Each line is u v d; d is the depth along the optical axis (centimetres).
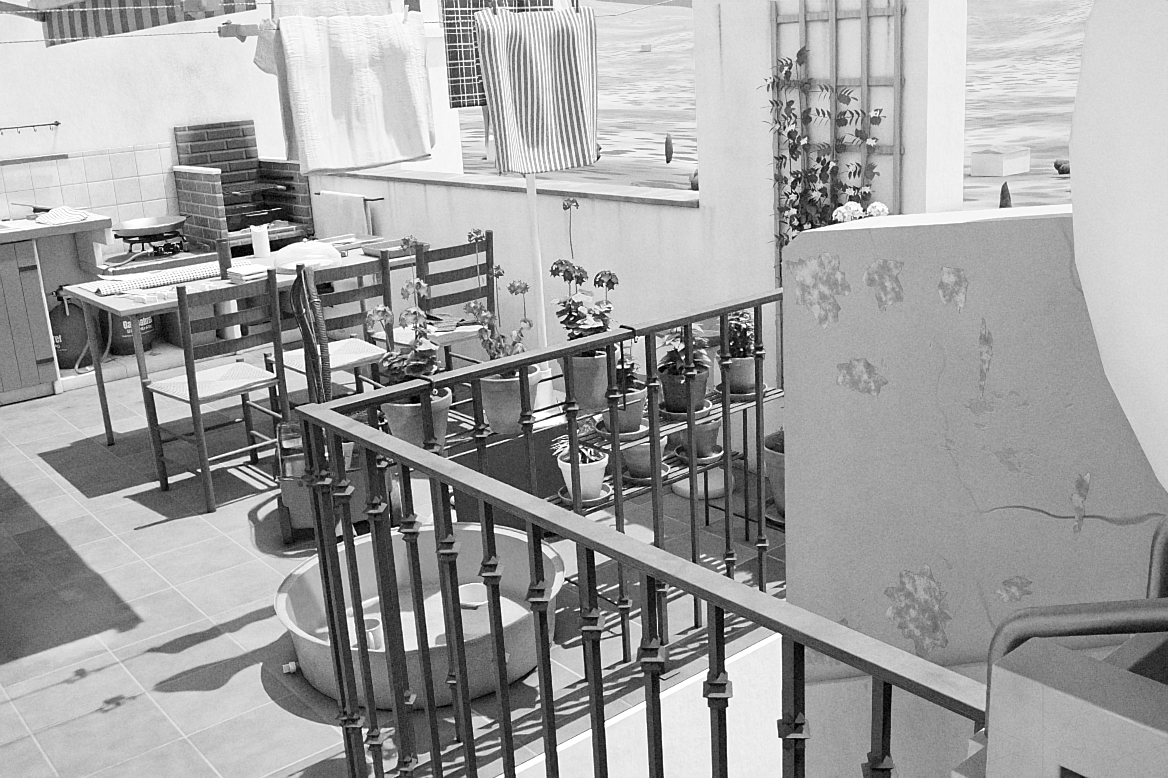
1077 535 172.5
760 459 311.5
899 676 118.6
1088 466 168.7
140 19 395.0
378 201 622.5
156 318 703.5
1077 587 174.4
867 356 196.5
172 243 642.2
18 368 598.0
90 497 457.8
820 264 200.1
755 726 319.4
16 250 587.1
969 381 181.7
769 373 423.4
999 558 184.4
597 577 361.5
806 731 134.9
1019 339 173.1
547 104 336.3
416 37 304.5
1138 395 48.9
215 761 275.6
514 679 302.0
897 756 208.1
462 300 487.9
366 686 232.7
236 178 714.8
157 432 453.4
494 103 322.5
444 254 476.1
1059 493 173.4
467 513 383.2
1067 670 54.5
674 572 145.1
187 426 543.8
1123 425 163.0
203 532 415.8
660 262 456.6
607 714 286.0
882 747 124.7
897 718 206.1
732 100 408.1
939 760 200.5
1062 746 53.4
